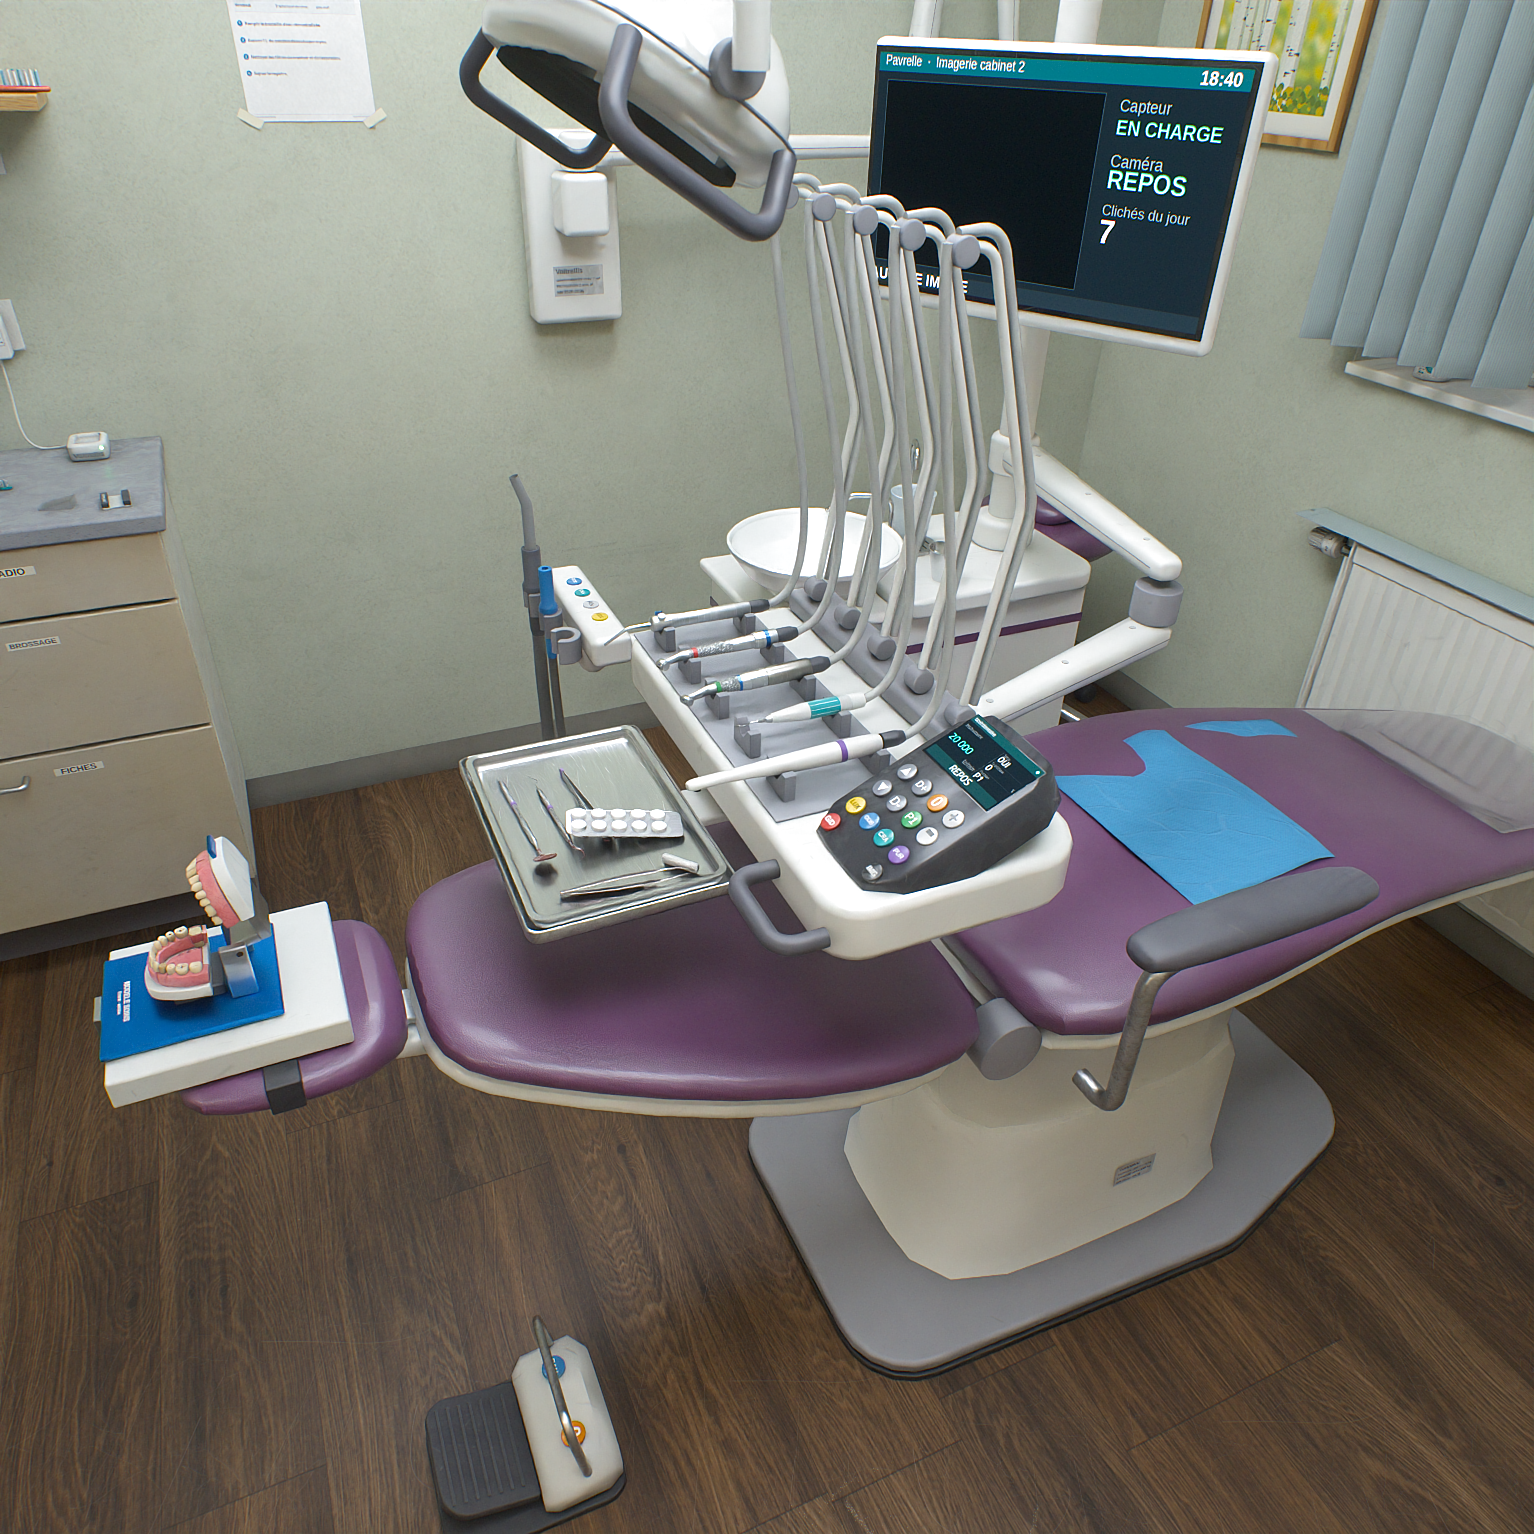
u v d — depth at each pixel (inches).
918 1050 46.32
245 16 73.69
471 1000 43.84
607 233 84.27
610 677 110.89
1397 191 79.14
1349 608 89.79
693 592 109.78
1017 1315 62.74
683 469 102.73
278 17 74.40
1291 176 90.73
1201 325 53.16
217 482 87.42
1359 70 83.56
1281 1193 70.22
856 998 47.90
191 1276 64.95
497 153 83.69
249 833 90.39
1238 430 100.80
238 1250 66.37
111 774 78.98
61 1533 53.95
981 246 34.33
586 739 50.41
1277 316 94.64
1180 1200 69.15
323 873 95.24
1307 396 93.57
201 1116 74.25
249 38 74.35
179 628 75.79
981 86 54.96
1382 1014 84.64
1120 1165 64.41
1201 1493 56.68
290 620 95.21
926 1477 56.98
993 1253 64.37
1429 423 84.41
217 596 91.79
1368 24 81.88
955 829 37.96
